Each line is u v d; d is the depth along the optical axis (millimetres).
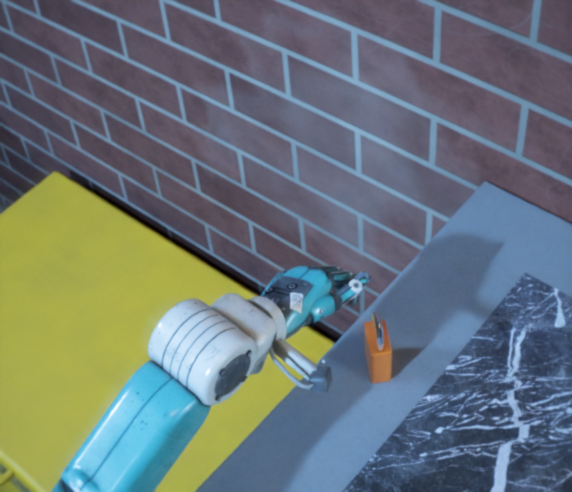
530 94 906
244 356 657
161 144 1486
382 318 915
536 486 782
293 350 699
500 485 786
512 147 972
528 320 898
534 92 901
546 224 977
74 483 645
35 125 1780
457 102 984
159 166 1540
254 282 1582
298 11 1059
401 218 1188
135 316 1511
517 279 933
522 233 972
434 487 791
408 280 943
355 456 818
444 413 838
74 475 648
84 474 647
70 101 1608
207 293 1531
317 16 1043
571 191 954
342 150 1178
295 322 726
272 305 714
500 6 859
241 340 651
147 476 652
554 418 824
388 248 1251
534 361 866
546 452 803
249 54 1175
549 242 961
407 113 1050
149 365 666
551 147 933
